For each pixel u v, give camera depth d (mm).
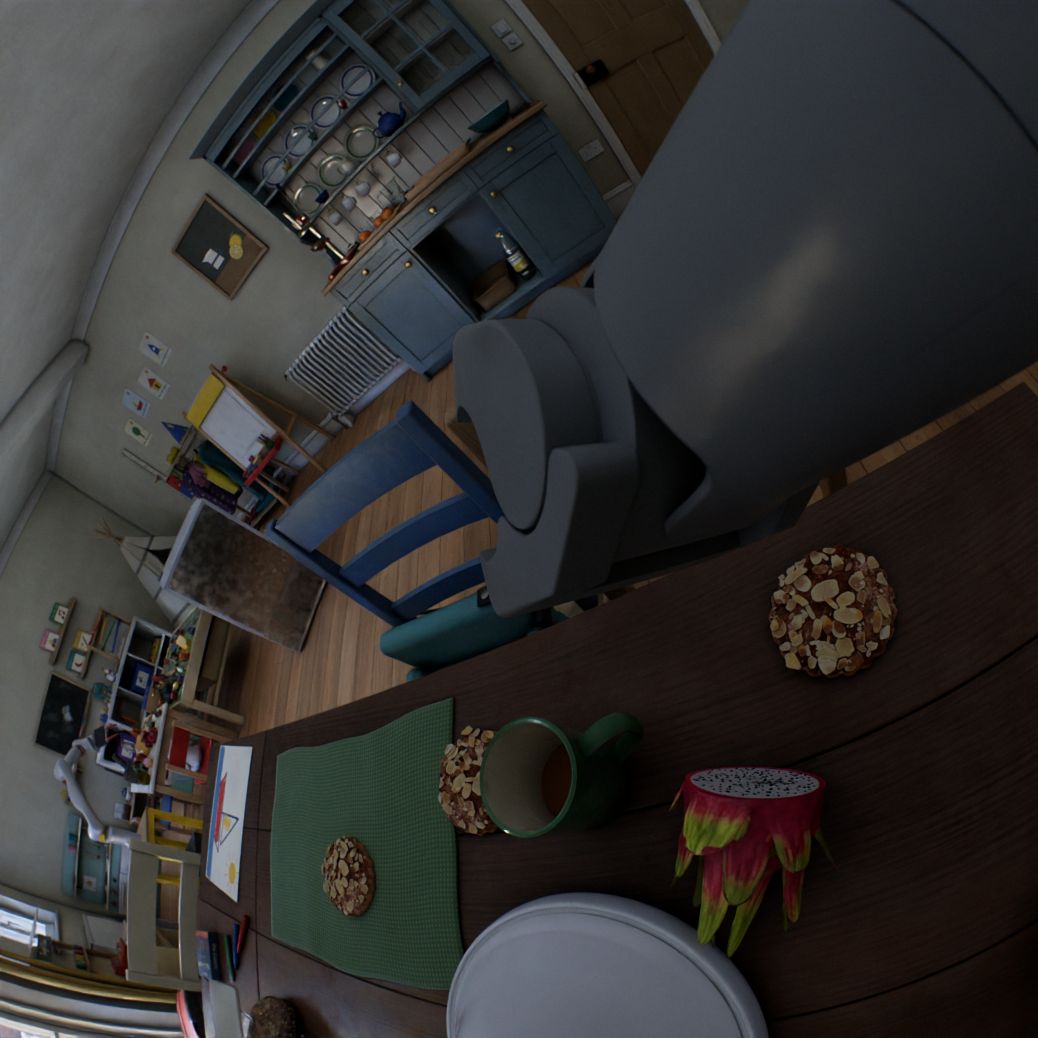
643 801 303
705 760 290
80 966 880
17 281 1041
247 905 521
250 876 549
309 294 2582
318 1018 342
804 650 268
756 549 338
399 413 511
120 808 2698
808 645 269
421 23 1356
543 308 100
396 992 320
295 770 584
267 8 1076
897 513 269
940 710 197
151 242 1963
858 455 58
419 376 2940
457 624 665
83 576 3263
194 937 644
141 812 2873
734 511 81
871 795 205
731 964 186
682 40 1473
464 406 134
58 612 2868
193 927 658
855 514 293
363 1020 315
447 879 359
